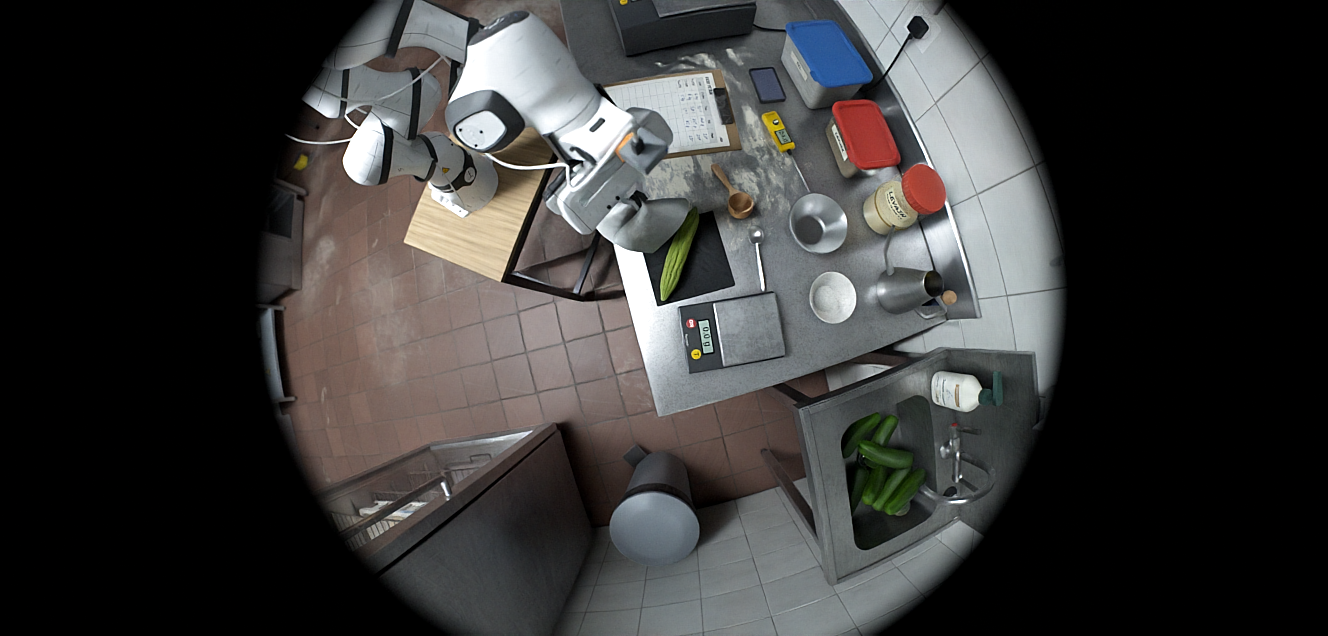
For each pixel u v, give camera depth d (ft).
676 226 1.878
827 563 1.934
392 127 1.518
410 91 1.490
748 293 2.116
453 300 5.291
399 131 1.565
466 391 5.117
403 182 5.627
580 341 5.105
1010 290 1.426
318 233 5.698
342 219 5.671
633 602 2.862
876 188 2.141
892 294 1.915
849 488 2.326
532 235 5.327
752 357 1.971
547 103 1.035
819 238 2.123
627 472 4.857
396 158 1.662
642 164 1.011
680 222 1.869
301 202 5.739
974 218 1.615
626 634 2.359
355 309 5.414
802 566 2.786
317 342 5.412
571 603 2.939
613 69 2.346
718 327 2.001
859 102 1.919
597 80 2.342
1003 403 1.482
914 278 1.743
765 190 2.180
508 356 5.146
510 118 1.051
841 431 2.047
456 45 1.085
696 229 2.100
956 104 1.444
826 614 2.002
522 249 5.311
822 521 1.968
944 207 1.800
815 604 2.179
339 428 5.184
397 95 1.430
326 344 5.387
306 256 5.670
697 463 4.817
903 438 2.392
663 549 3.194
